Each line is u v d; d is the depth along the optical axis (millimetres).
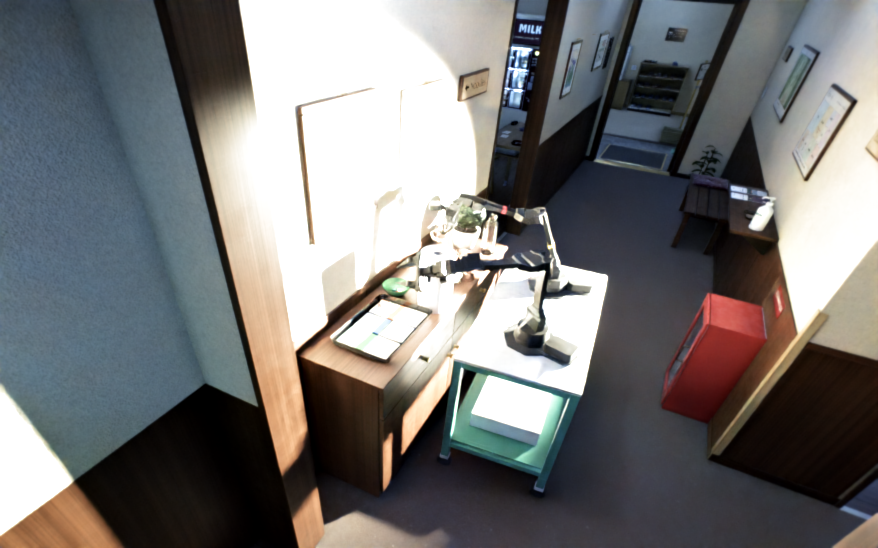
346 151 1546
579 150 5797
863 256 1630
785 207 2718
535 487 2101
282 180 1342
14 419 912
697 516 2126
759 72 5153
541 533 2012
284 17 1153
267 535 1876
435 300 1929
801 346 1877
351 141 1552
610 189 5529
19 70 740
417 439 2261
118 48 778
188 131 801
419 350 1799
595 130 6174
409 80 1763
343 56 1391
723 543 2031
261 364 1171
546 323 1901
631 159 6554
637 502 2164
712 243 4201
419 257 1601
